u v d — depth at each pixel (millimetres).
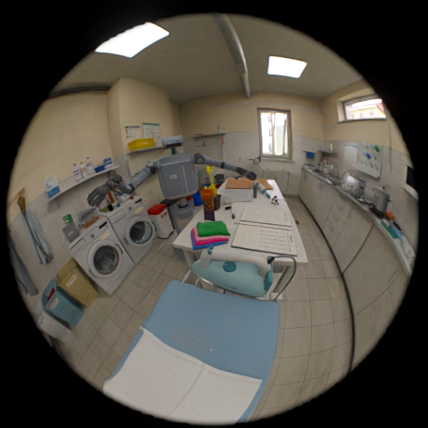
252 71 1026
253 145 2685
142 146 1346
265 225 629
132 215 1437
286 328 688
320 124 1683
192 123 2785
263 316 251
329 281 927
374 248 422
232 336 217
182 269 1454
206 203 678
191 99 2293
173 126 2635
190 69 983
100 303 893
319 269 1118
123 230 1306
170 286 364
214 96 2192
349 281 684
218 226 621
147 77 906
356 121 555
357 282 546
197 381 105
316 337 480
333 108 981
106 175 1378
